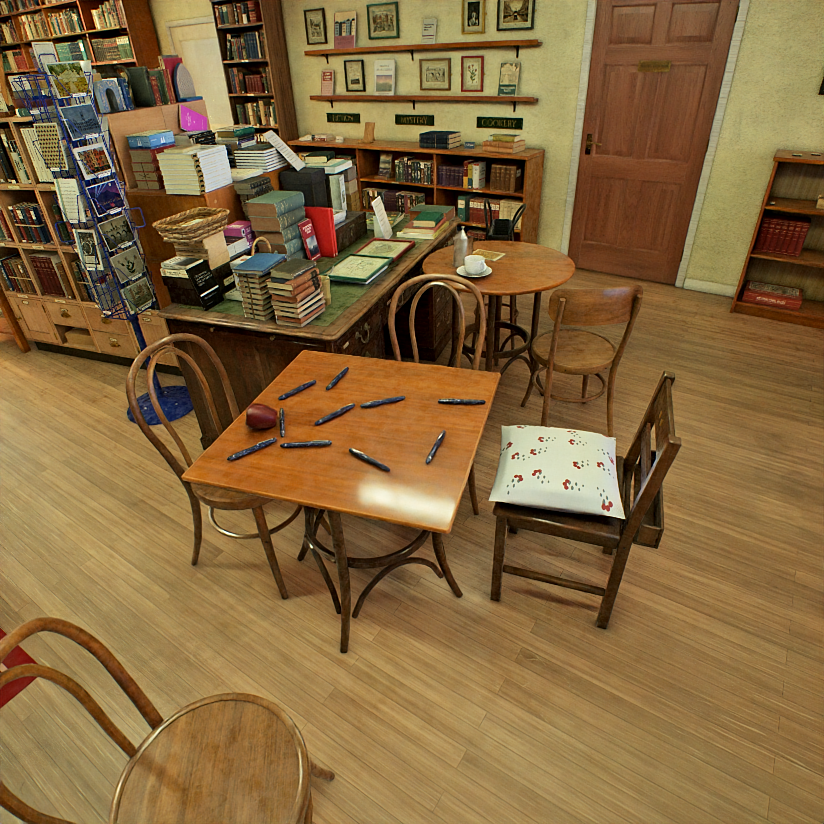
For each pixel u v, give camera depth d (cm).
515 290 239.3
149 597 201.3
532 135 435.4
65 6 643.9
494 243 296.1
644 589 196.0
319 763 151.7
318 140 524.3
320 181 302.5
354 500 134.8
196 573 210.1
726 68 344.2
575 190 438.4
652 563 205.5
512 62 413.8
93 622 192.8
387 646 181.6
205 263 229.7
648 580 199.1
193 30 573.8
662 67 364.2
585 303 219.0
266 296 216.1
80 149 227.8
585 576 202.0
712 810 137.5
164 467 265.3
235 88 549.6
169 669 177.0
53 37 641.9
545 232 469.9
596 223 442.4
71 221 239.8
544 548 214.0
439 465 144.7
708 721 156.3
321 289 223.7
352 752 153.9
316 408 169.8
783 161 325.5
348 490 137.9
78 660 180.4
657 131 385.7
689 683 166.2
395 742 155.8
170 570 211.7
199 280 226.3
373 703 165.6
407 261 272.2
